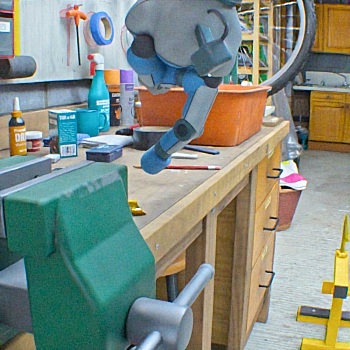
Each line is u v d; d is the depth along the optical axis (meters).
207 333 0.989
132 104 1.610
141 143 1.125
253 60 2.810
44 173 0.329
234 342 1.432
